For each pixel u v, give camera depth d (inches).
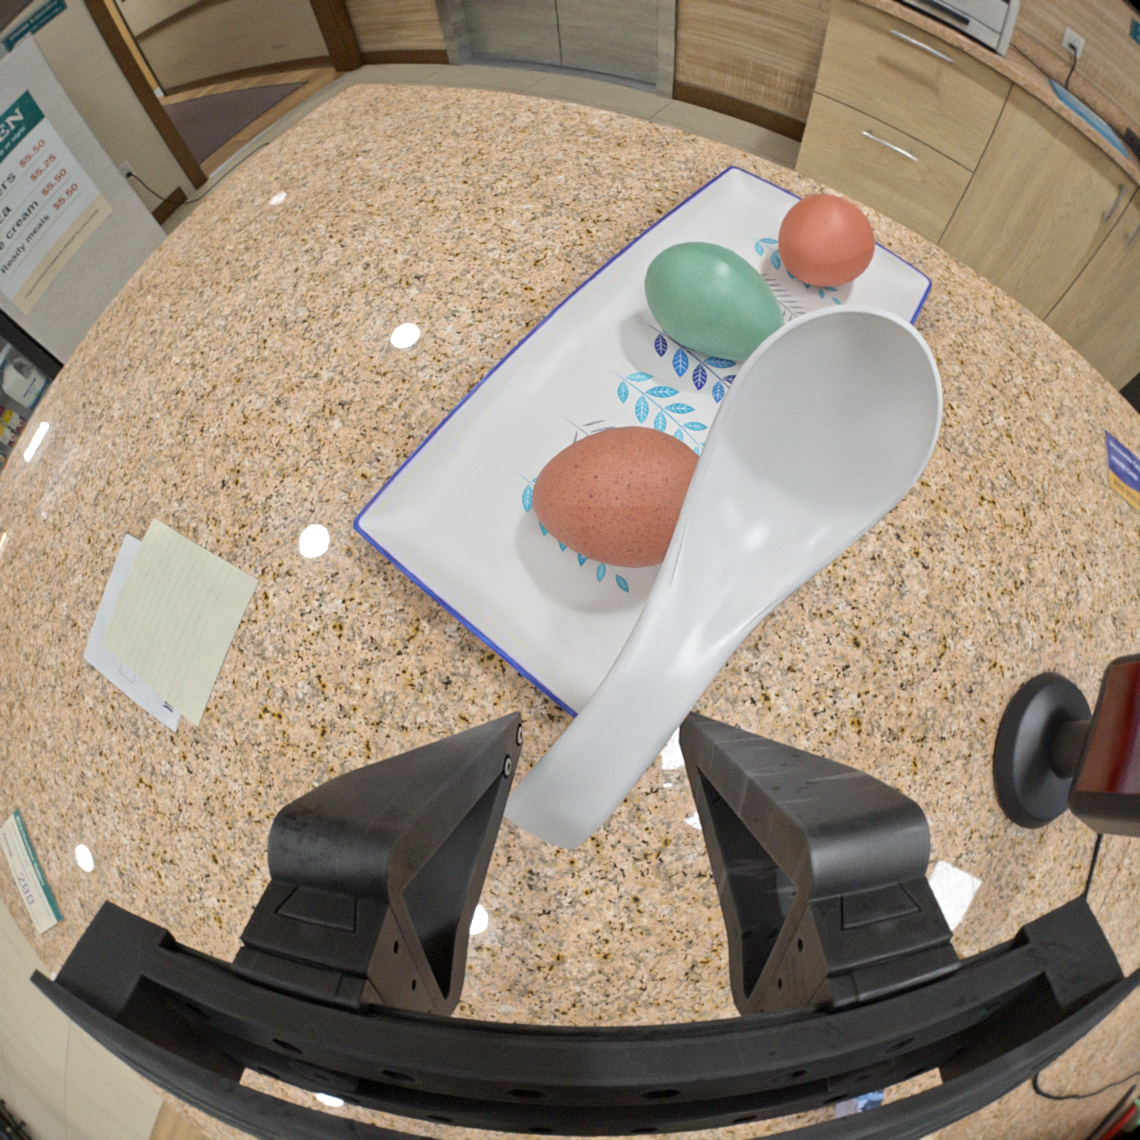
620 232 12.98
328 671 10.48
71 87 32.19
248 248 14.38
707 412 11.03
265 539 11.36
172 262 14.91
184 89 100.72
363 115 16.37
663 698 4.86
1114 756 5.50
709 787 4.55
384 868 2.54
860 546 10.31
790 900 3.49
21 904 9.00
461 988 3.51
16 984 35.20
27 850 9.48
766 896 3.55
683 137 14.25
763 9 42.77
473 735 4.62
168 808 9.87
